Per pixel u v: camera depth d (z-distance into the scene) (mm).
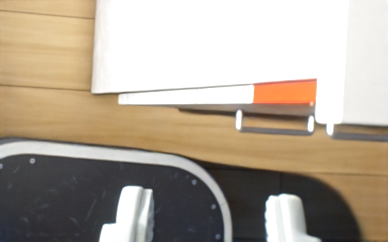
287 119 1533
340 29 598
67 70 1418
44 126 1405
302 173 1540
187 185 1210
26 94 1398
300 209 250
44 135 1405
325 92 613
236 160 1503
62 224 1157
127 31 1214
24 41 1398
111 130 1438
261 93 786
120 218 249
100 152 1175
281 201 254
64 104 1416
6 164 1136
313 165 1547
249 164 1510
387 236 1589
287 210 248
